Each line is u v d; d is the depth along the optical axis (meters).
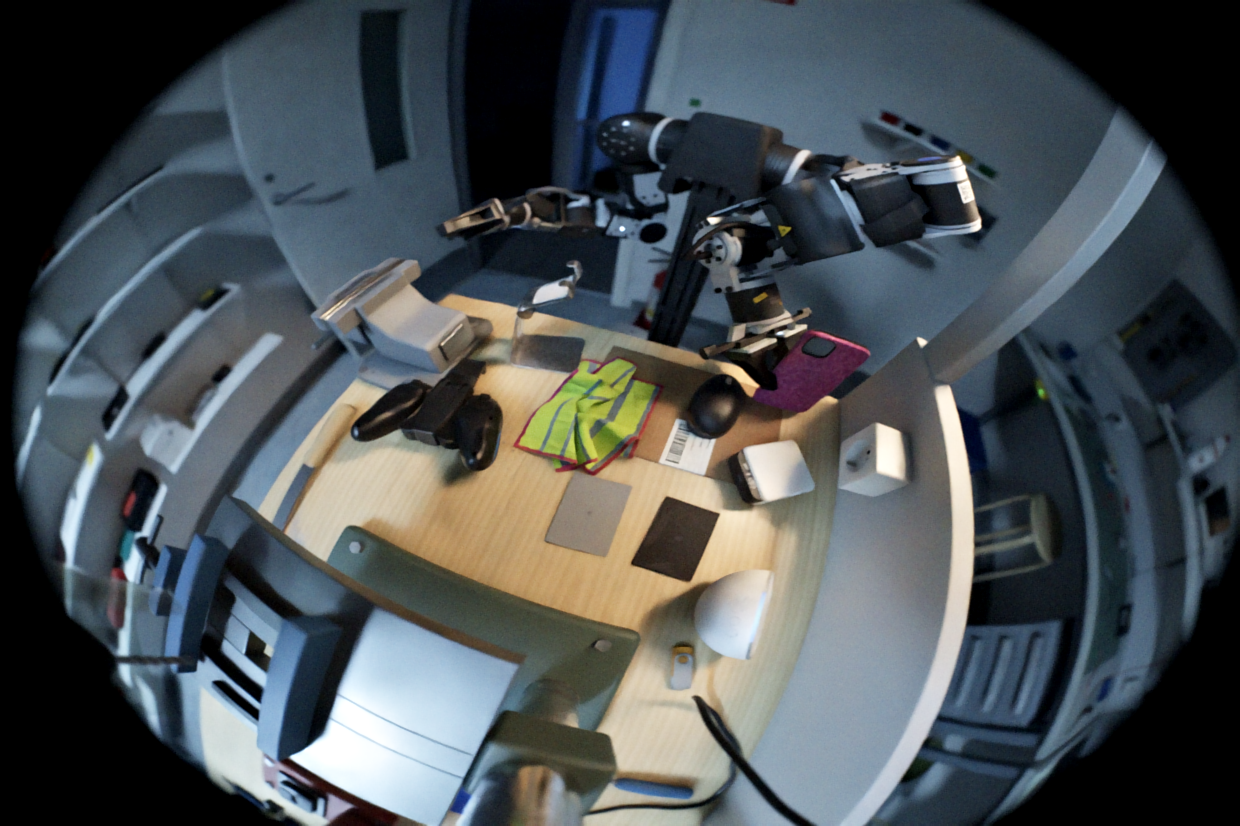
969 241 0.844
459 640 0.119
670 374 0.444
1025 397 1.240
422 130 0.847
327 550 0.260
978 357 0.235
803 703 0.201
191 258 0.466
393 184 0.964
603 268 2.057
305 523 0.270
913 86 0.399
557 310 1.768
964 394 1.539
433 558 0.282
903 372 0.333
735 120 0.286
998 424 1.474
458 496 0.323
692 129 0.319
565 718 0.143
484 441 0.311
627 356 0.453
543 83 2.979
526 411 0.391
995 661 0.470
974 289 1.011
